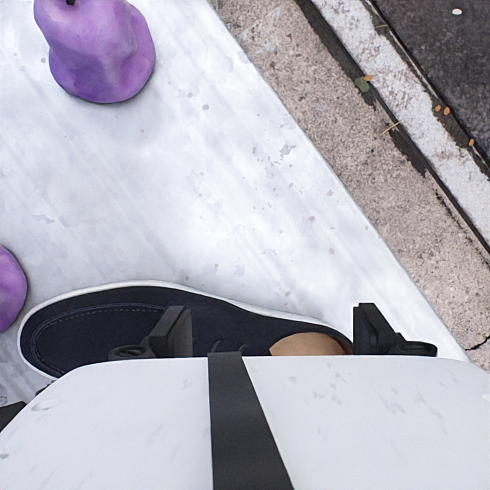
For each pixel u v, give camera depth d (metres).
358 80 1.358
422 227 1.373
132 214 0.552
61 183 0.547
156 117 0.553
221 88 0.557
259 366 0.126
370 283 0.568
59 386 0.122
